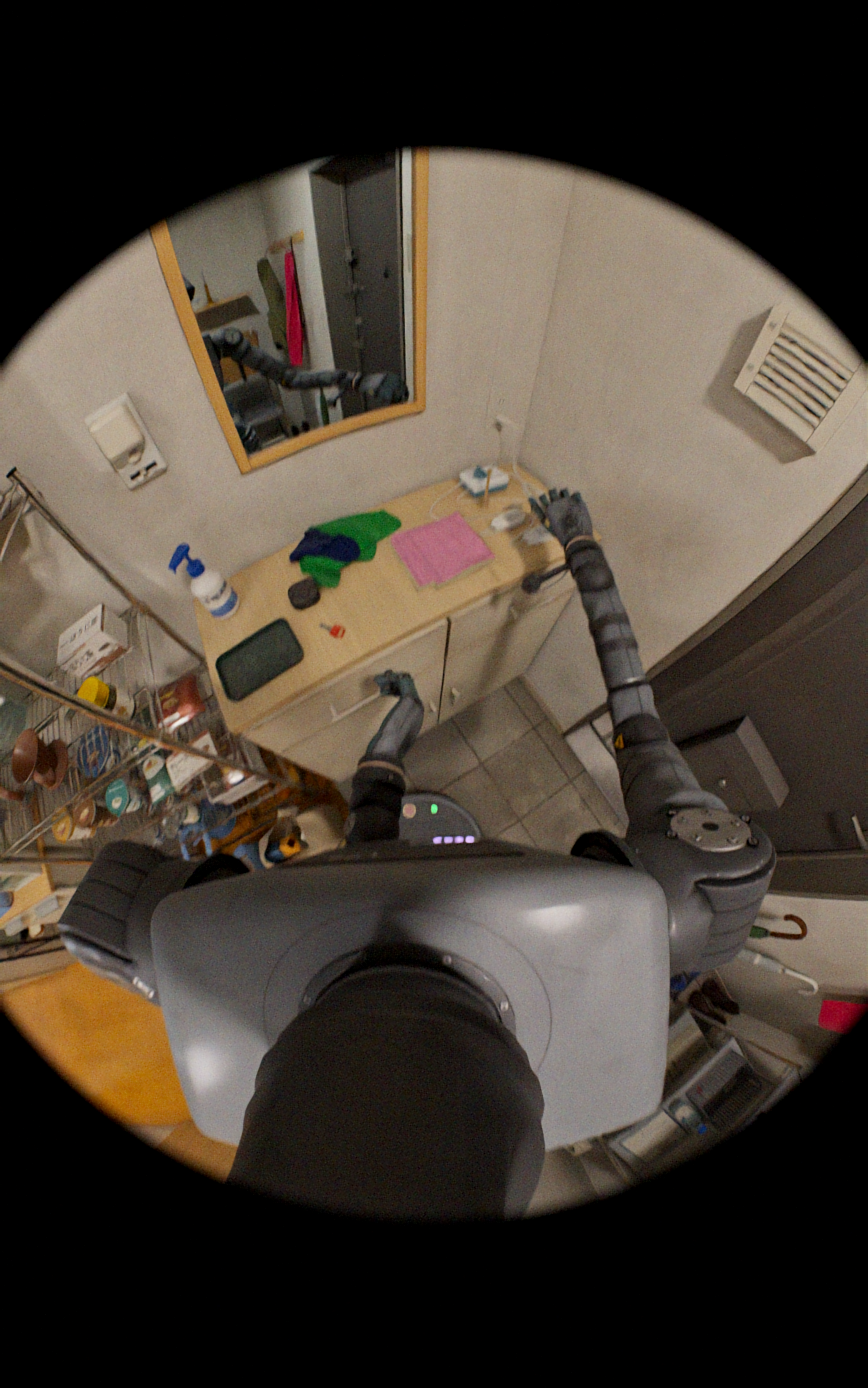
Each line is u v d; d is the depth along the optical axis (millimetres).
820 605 431
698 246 152
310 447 547
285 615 637
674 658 746
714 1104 449
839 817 490
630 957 93
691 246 159
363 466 654
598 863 122
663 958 93
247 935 95
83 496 333
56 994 778
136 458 341
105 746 629
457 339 468
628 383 454
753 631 623
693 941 111
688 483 489
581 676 1181
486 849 167
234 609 630
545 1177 344
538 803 1410
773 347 186
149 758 672
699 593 601
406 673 489
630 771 308
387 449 645
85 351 172
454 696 1158
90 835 590
